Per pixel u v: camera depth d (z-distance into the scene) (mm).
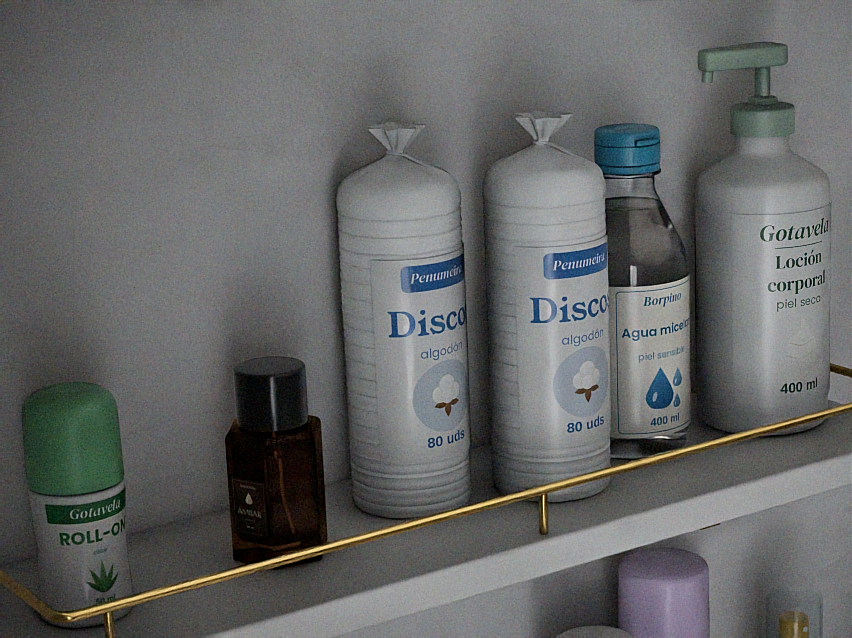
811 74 1181
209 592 906
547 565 955
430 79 1034
